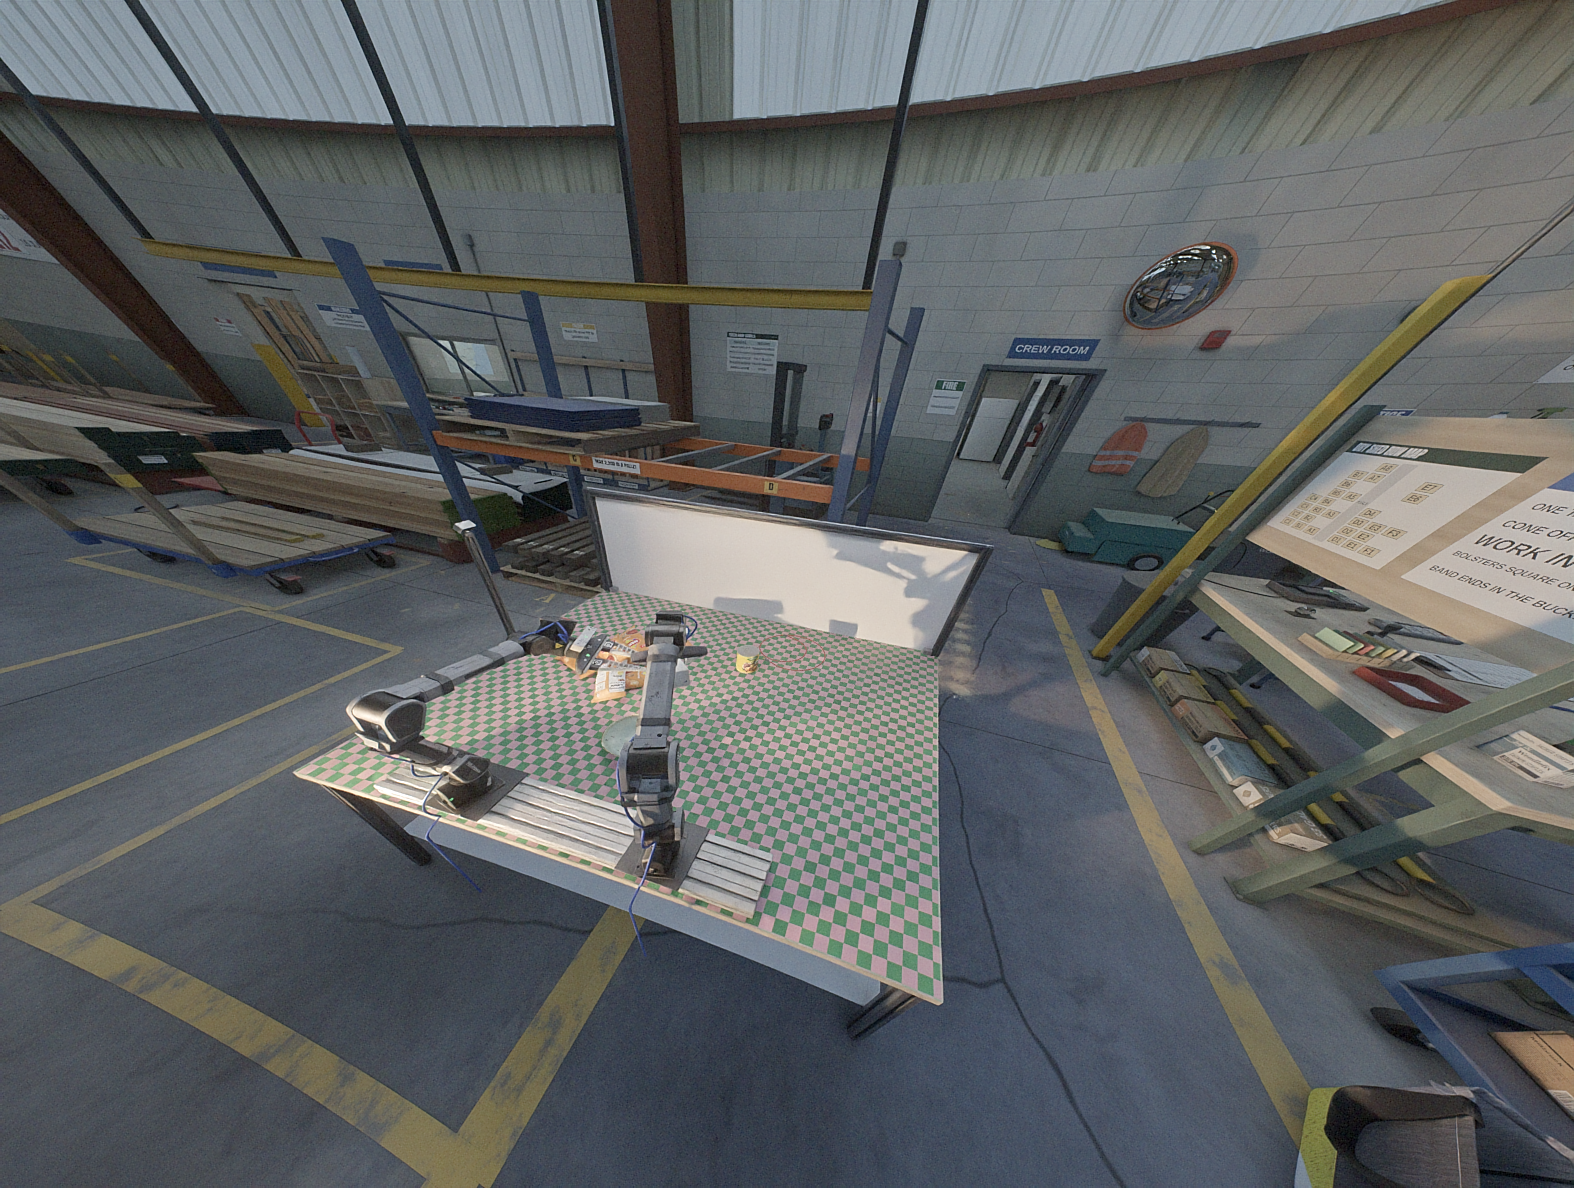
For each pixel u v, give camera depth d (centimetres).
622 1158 100.9
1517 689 108.4
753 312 472.6
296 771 106.1
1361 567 151.0
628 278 493.1
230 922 133.1
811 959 114.0
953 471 903.6
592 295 397.3
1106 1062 118.7
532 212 487.1
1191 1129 112.1
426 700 77.8
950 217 384.9
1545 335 341.4
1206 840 165.7
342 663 233.3
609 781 107.6
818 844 96.8
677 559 176.5
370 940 129.4
